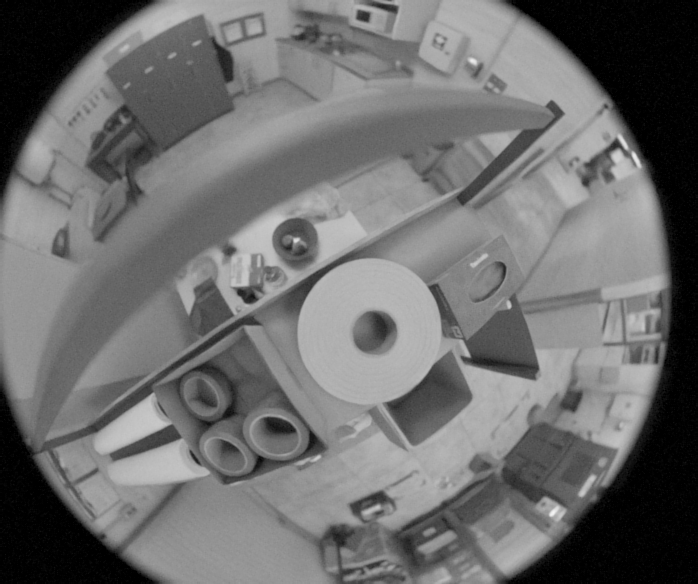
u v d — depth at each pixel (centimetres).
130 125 122.4
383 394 33.8
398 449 166.2
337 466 161.9
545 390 177.4
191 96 150.0
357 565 85.9
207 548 47.7
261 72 199.6
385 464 163.3
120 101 92.5
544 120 11.3
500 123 10.1
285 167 7.0
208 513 82.6
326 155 7.5
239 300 107.8
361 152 8.4
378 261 36.9
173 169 199.2
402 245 43.8
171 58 78.2
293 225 110.4
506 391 176.9
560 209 225.9
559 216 222.3
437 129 8.8
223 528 78.2
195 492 92.4
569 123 39.7
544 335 143.9
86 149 103.4
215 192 6.0
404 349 35.0
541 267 181.9
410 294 36.3
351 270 36.5
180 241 6.9
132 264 5.7
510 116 9.1
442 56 79.2
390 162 207.8
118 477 21.7
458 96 7.1
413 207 200.4
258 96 222.5
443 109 7.0
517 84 54.9
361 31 109.5
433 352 35.0
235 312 106.9
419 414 71.6
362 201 198.5
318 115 6.1
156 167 199.8
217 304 106.8
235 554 57.7
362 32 110.4
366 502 147.8
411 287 36.5
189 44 74.1
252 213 8.5
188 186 5.5
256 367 38.6
